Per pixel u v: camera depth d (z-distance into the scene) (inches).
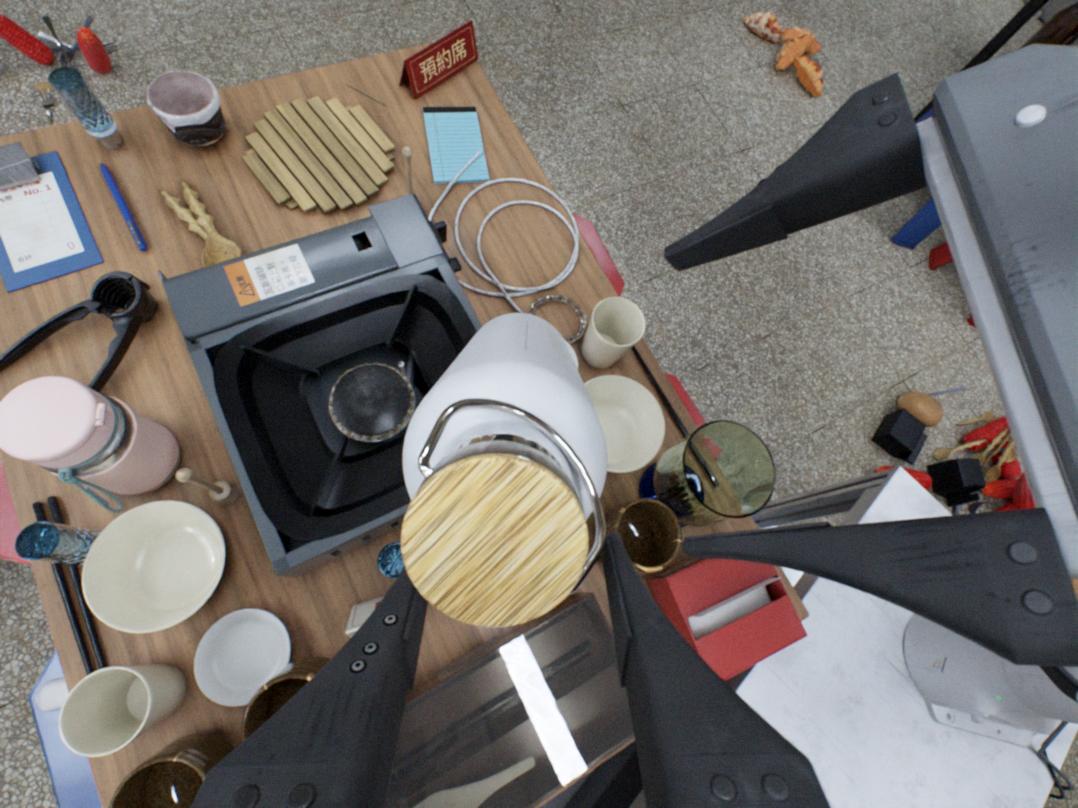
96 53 57.75
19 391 17.03
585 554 5.50
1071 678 23.74
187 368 24.36
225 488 22.10
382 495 20.87
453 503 5.32
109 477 19.36
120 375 23.77
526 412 6.62
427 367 23.29
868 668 31.34
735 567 23.26
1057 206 4.93
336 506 20.87
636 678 5.02
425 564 5.47
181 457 23.14
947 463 60.91
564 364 9.02
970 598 4.55
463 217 29.37
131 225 25.61
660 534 24.52
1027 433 4.97
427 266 24.30
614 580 6.02
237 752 4.06
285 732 4.20
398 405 22.32
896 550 5.01
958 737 30.96
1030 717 27.86
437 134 30.57
